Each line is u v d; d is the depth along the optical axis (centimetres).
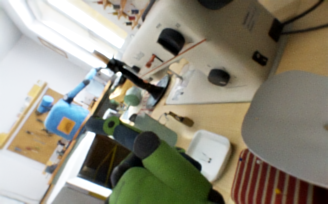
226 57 27.6
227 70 30.0
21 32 307.8
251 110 22.0
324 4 27.7
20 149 303.5
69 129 221.5
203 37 26.2
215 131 33.6
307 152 15.4
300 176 13.4
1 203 276.4
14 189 294.9
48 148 318.3
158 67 43.1
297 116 20.2
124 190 11.0
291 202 15.3
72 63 342.2
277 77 24.1
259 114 21.5
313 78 22.1
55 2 189.2
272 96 23.2
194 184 10.3
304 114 20.1
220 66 30.0
